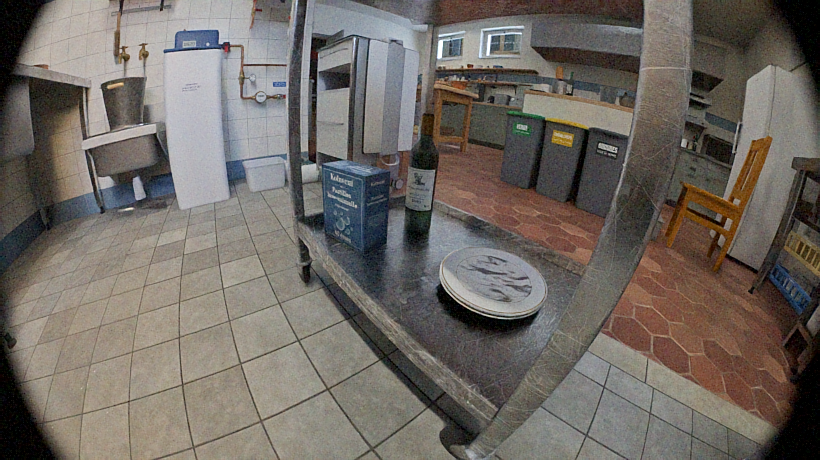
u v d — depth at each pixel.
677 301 0.660
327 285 0.709
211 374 0.369
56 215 0.599
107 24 0.506
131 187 1.032
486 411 0.228
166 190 1.235
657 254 1.054
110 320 0.358
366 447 0.317
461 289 0.413
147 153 0.835
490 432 0.221
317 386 0.414
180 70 0.788
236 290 0.618
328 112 1.319
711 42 1.503
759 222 0.768
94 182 0.779
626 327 0.575
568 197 1.774
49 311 0.237
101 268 0.504
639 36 2.021
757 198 0.767
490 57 4.751
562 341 0.147
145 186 1.110
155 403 0.255
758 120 0.670
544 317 0.387
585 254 1.008
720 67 1.273
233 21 1.117
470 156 3.342
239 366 0.409
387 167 1.405
